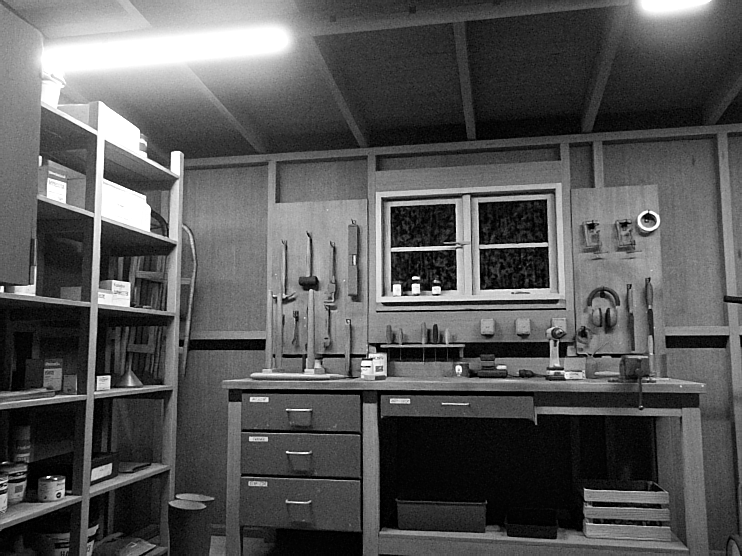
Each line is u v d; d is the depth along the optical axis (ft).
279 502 9.924
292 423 10.013
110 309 8.603
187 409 12.724
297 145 12.855
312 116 12.084
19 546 7.400
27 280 4.784
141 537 11.644
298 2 8.225
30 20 9.271
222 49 9.910
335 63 10.047
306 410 9.865
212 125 12.534
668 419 10.615
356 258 12.108
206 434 12.597
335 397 9.926
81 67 10.421
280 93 11.247
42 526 8.360
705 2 8.639
